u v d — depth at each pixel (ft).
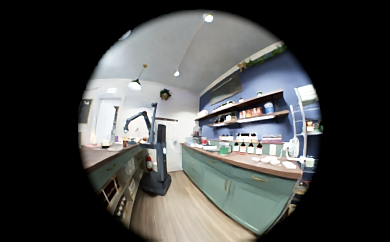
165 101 6.195
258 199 1.058
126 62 2.209
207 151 3.259
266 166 1.133
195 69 4.378
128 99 4.259
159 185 2.895
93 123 2.190
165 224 1.169
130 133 4.434
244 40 1.571
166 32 1.342
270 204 0.728
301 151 1.011
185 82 5.946
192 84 6.275
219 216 1.753
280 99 1.808
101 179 0.456
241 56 2.688
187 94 7.469
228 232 0.903
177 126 6.772
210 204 2.549
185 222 1.449
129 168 2.304
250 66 2.799
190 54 3.031
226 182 2.128
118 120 3.783
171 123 6.472
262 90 2.514
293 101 1.299
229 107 3.783
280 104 1.842
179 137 6.821
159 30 1.114
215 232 0.993
